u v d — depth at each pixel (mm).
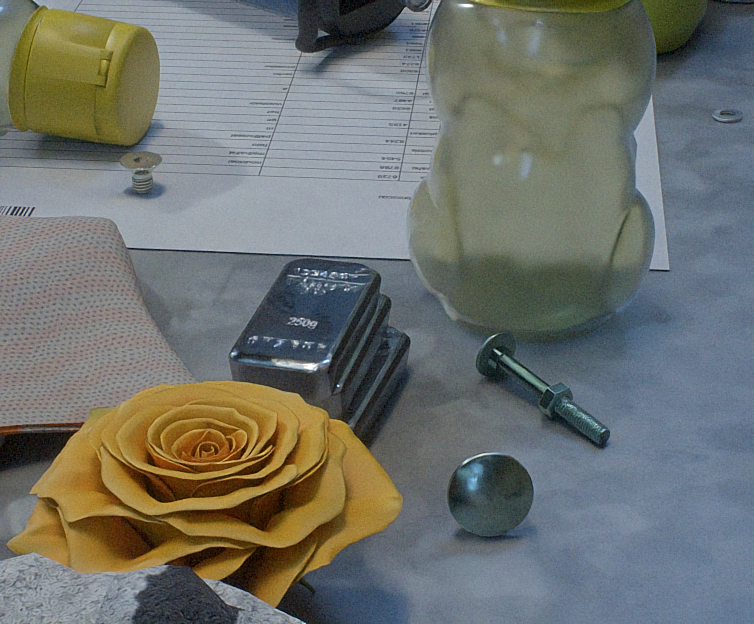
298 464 447
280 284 548
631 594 477
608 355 584
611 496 516
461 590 479
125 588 373
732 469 527
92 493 450
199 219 669
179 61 806
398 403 559
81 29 701
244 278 631
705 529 502
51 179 700
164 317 607
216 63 804
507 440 541
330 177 700
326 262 560
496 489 493
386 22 824
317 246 650
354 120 748
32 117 706
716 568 487
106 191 690
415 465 530
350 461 470
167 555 428
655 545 496
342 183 695
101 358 566
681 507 511
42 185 695
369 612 471
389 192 688
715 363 579
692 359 581
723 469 527
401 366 565
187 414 464
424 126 742
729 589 479
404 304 614
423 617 469
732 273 632
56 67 695
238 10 863
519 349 587
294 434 453
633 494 517
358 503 460
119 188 693
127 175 703
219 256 645
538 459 532
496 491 493
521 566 488
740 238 655
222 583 411
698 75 790
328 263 559
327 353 511
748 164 710
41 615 407
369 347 543
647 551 493
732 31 837
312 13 772
